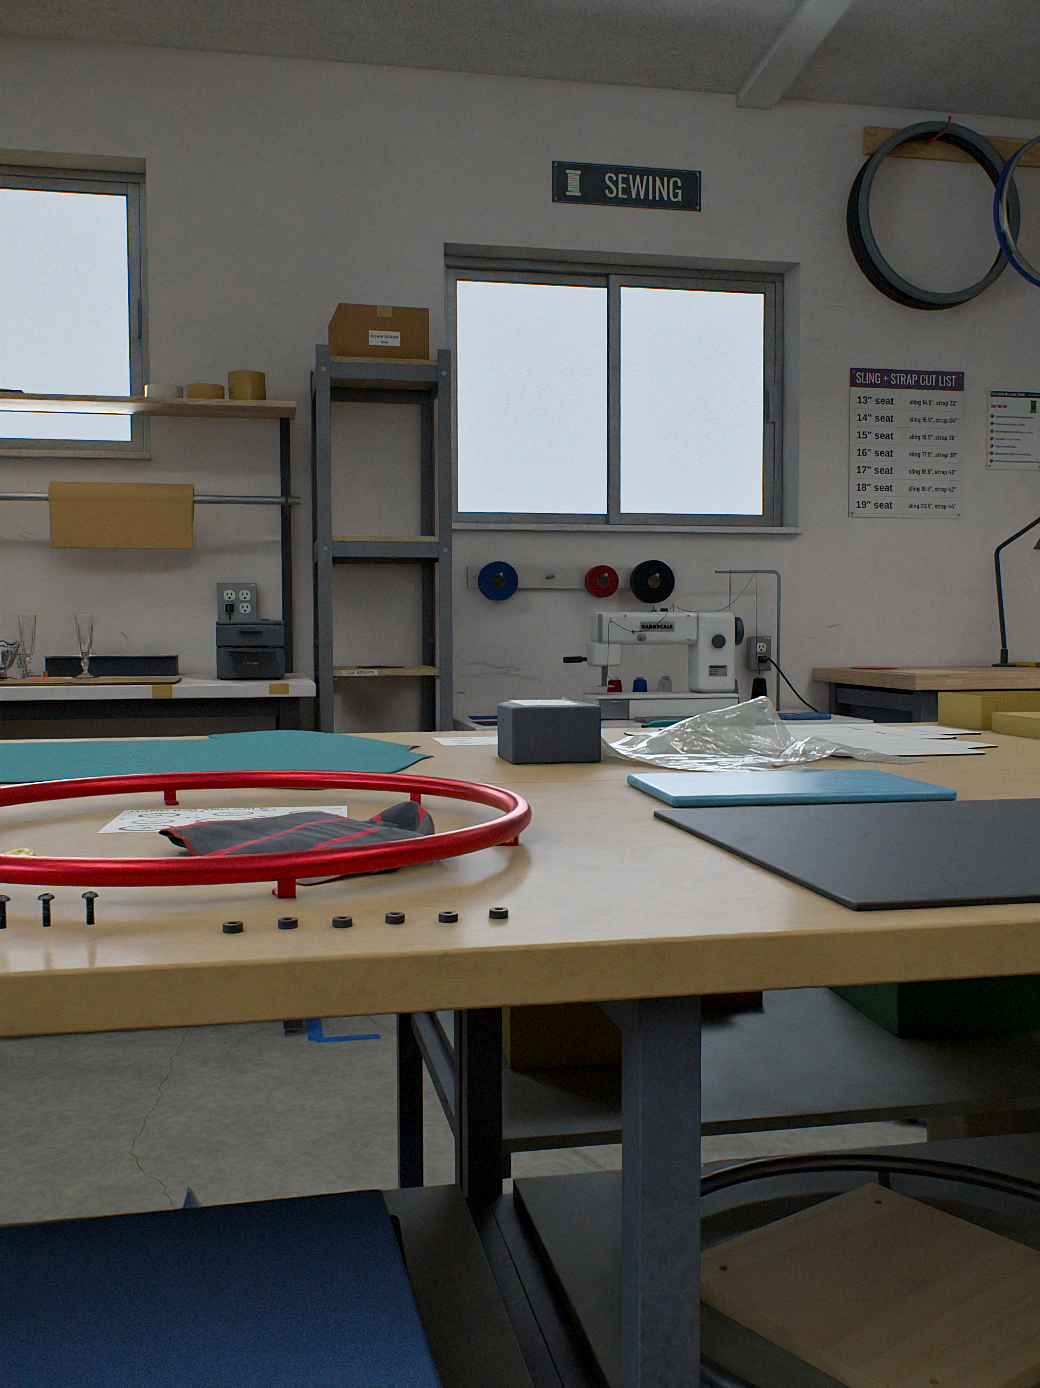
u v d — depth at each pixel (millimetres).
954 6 3775
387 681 4104
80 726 3926
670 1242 794
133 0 3640
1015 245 4242
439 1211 1371
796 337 4346
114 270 4017
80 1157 2542
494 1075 1448
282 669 3488
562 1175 1460
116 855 1017
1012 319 4468
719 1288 1174
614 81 4131
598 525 4184
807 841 1037
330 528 3640
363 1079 2977
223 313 3947
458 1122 1512
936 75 4147
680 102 4196
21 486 3858
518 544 4165
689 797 1275
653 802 1315
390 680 4106
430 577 4097
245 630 3450
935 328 4413
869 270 4303
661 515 4398
